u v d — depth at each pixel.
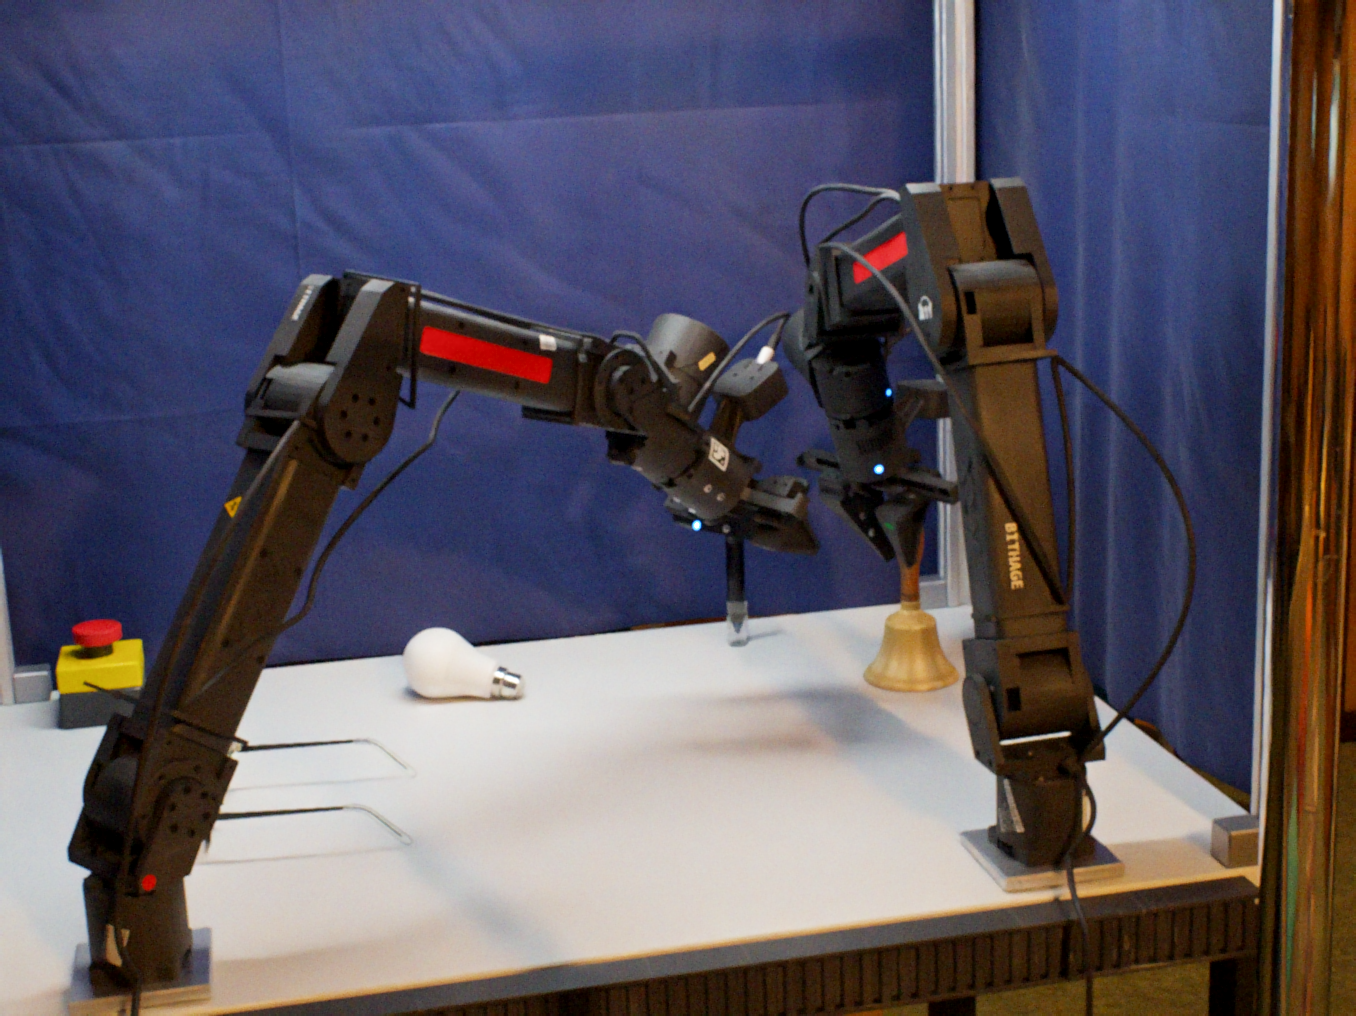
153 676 1.271
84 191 1.750
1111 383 1.662
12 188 1.742
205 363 1.808
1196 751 1.547
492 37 1.799
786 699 1.737
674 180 1.869
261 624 1.277
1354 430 3.587
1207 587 1.506
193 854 1.245
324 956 1.296
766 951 1.286
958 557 1.966
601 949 1.291
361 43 1.775
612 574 1.937
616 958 1.283
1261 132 1.379
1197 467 1.499
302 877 1.416
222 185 1.781
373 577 1.882
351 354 1.281
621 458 1.531
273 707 1.768
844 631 1.916
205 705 1.253
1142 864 1.383
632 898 1.362
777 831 1.462
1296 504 0.648
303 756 1.648
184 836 1.238
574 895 1.371
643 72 1.841
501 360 1.399
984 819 1.469
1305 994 0.686
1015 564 1.364
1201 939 1.339
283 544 1.281
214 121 1.767
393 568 1.883
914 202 1.384
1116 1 1.591
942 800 1.506
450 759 1.629
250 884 1.408
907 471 1.682
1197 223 1.466
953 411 1.396
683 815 1.498
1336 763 0.672
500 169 1.826
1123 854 1.400
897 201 1.432
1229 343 1.441
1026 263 1.386
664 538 1.946
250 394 1.324
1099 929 1.324
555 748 1.644
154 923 1.241
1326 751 0.667
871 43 1.872
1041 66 1.726
